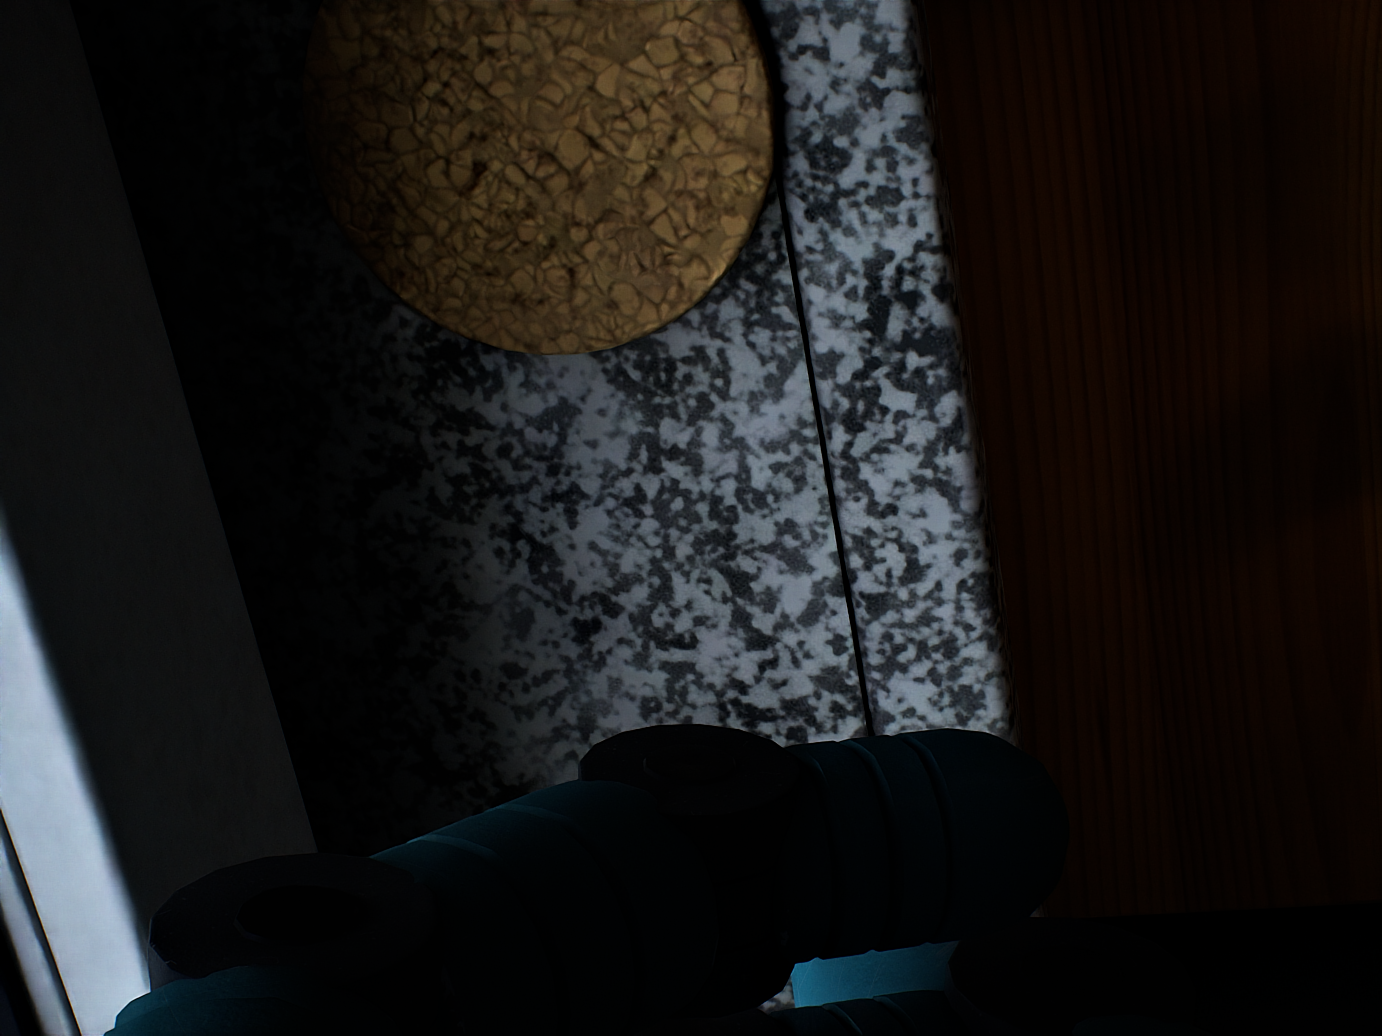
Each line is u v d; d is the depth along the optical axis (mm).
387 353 428
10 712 344
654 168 395
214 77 410
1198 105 637
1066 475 694
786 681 443
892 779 235
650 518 433
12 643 338
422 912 197
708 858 223
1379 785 721
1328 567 691
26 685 341
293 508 447
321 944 191
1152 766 734
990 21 637
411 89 397
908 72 386
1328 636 702
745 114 388
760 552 432
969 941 265
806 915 230
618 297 407
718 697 448
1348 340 659
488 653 454
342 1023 181
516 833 214
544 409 427
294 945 190
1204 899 752
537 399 426
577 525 437
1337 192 640
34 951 365
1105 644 717
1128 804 742
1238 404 674
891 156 393
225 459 445
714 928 221
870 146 393
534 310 412
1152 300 664
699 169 394
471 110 397
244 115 412
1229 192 646
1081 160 650
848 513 425
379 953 189
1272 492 684
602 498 433
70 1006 371
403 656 458
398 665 459
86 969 364
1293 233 648
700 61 385
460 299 413
